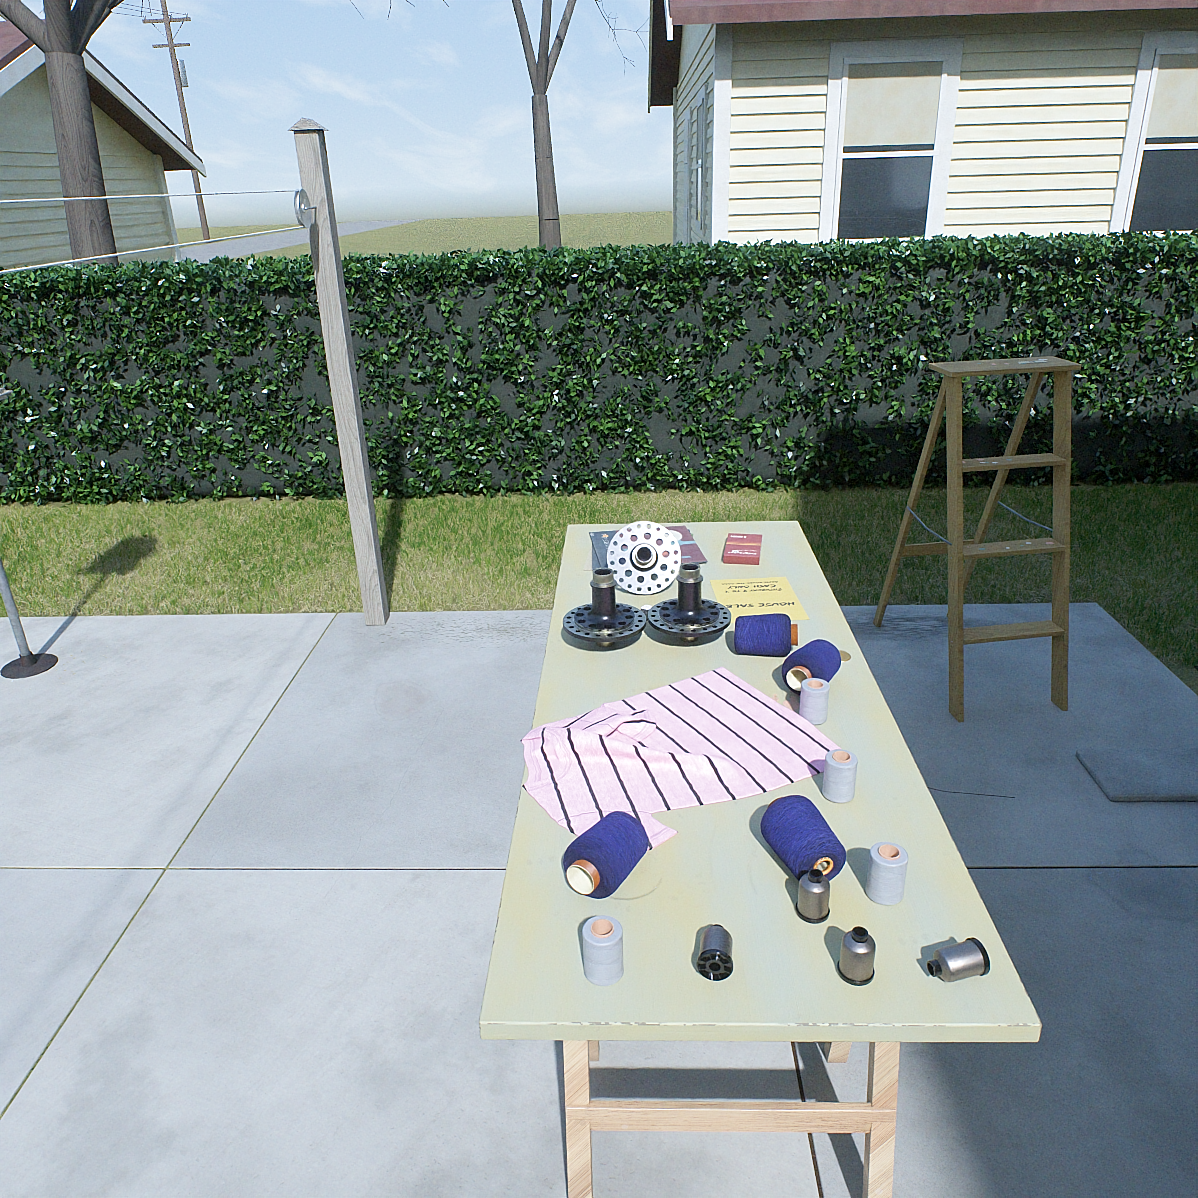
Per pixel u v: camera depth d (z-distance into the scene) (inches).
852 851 61.27
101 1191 71.88
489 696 140.12
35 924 98.83
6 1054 83.76
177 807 117.11
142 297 213.42
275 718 136.18
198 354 216.98
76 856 108.92
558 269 206.27
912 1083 78.43
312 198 135.10
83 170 269.65
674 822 64.63
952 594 128.12
